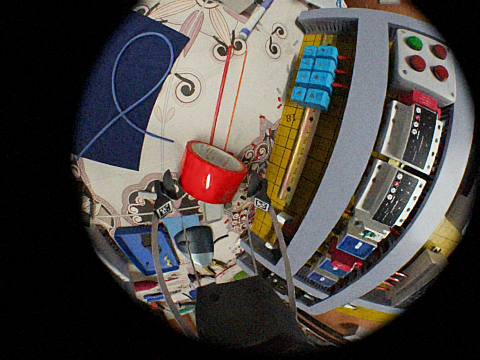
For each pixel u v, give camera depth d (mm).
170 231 186
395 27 92
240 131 245
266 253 319
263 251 353
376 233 139
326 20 165
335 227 244
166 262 180
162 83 115
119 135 89
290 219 292
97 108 51
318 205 207
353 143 171
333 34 203
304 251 224
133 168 116
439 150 108
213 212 257
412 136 108
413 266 105
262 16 158
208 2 89
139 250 124
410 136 110
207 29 118
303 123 267
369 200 164
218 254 326
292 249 241
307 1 178
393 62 122
